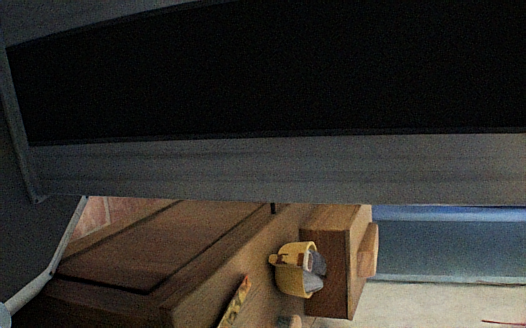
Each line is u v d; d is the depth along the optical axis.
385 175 0.378
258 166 0.417
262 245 0.786
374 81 0.351
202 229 0.915
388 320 1.203
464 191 0.358
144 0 0.393
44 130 0.500
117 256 0.786
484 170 0.345
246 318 0.718
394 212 1.944
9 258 0.504
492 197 0.351
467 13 0.306
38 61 0.465
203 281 0.590
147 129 0.445
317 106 0.376
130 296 0.613
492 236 1.624
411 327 1.150
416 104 0.346
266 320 0.803
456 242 1.614
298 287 0.809
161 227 0.945
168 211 1.090
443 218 1.869
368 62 0.347
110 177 0.488
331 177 0.396
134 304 0.588
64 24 0.434
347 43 0.347
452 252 1.527
